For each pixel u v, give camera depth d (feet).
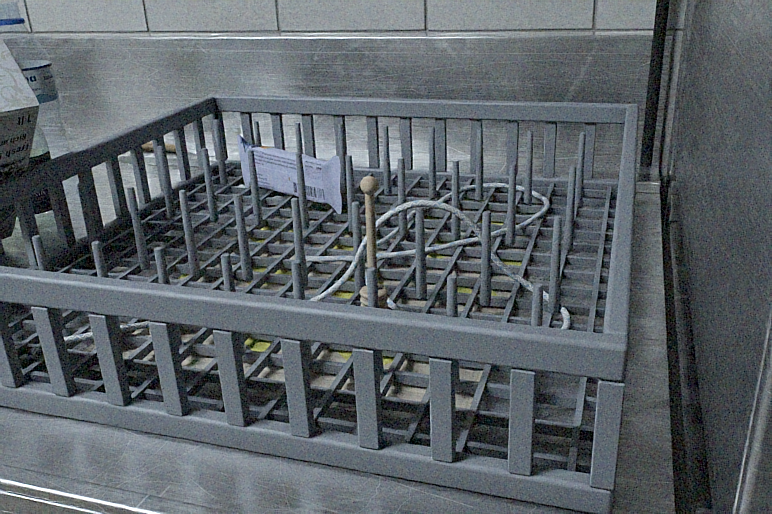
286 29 3.240
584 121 2.545
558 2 2.858
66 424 1.531
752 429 0.910
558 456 1.317
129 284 1.364
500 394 1.523
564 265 2.072
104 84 3.613
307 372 1.316
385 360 1.696
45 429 1.519
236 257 2.203
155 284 1.359
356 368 1.259
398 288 1.942
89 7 3.497
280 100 2.866
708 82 1.804
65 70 3.650
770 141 0.961
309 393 1.334
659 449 1.377
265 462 1.392
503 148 3.127
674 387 1.814
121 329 1.784
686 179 2.171
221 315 1.304
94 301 1.386
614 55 2.847
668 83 2.852
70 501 1.298
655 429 1.431
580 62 2.895
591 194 2.598
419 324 1.187
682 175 2.330
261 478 1.352
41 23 3.614
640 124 2.919
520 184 2.704
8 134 1.892
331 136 3.350
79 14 3.529
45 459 1.430
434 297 1.887
